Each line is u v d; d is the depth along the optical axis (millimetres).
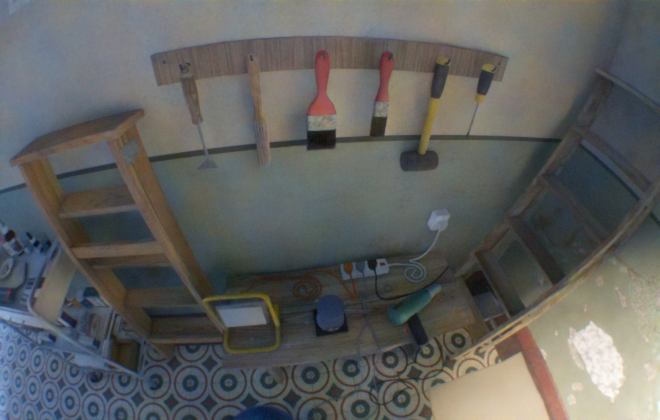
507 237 1230
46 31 287
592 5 430
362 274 954
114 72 421
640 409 366
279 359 750
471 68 558
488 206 997
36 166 416
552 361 945
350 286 964
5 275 458
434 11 469
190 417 881
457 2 456
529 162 860
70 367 881
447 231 1058
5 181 461
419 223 978
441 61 510
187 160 617
